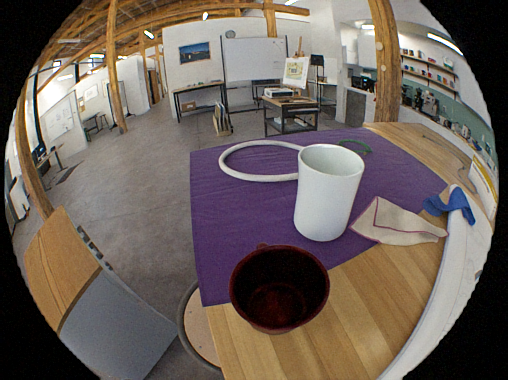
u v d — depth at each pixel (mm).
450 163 434
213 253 271
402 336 105
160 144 3449
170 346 731
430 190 328
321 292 143
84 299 320
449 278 105
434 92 1629
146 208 1869
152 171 2552
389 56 1435
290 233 294
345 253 247
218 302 204
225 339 160
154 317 650
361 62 2860
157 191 2123
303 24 4417
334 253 251
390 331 122
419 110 1882
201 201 376
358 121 3324
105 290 421
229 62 2997
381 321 141
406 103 2203
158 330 665
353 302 180
